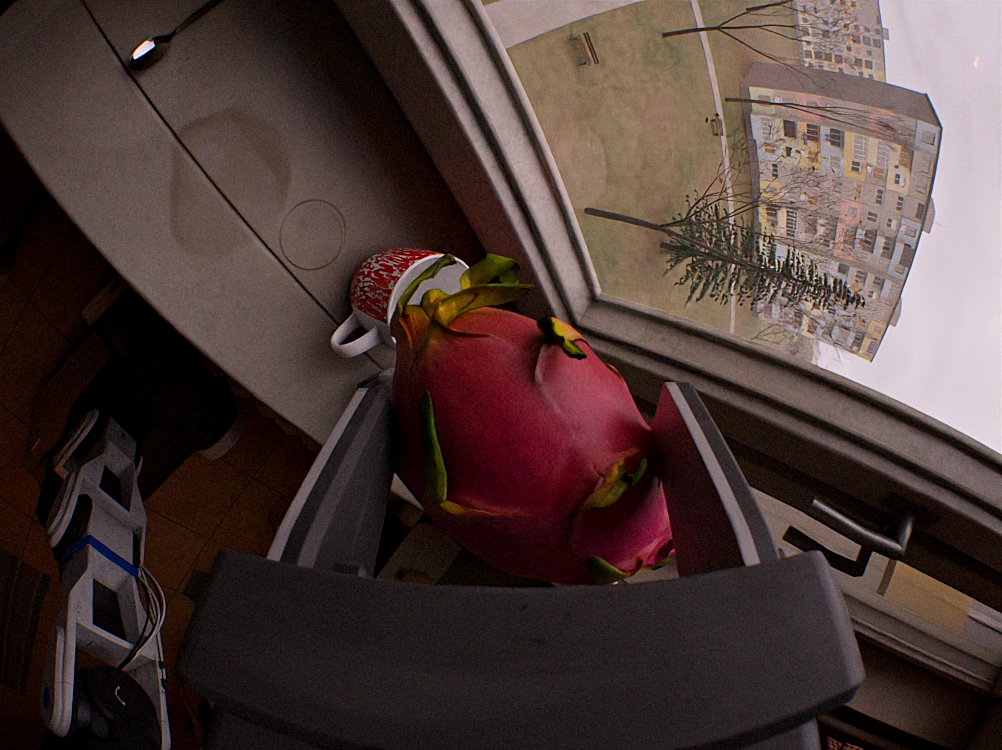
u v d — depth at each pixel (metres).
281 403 0.318
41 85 0.070
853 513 0.252
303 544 0.060
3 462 0.460
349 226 0.307
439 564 1.385
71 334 0.622
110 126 0.134
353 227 0.310
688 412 0.087
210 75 0.171
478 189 0.287
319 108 0.244
